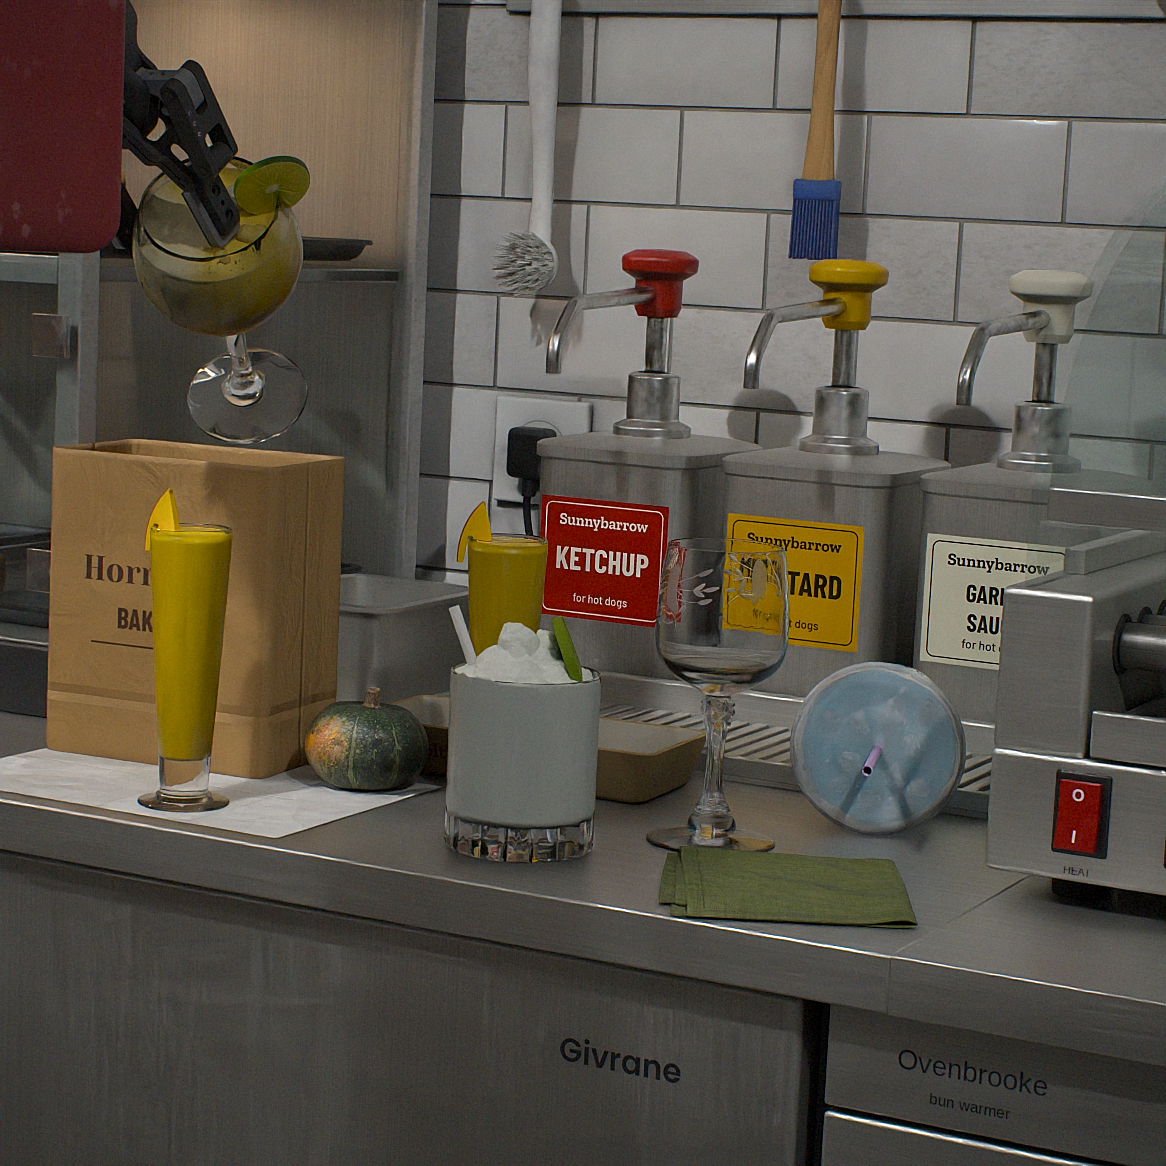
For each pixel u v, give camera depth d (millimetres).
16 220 901
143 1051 1592
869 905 1429
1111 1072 1322
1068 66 1993
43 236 907
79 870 1602
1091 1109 1328
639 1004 1438
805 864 1515
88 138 909
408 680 1958
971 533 1824
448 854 1520
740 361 2133
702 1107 1426
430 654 1979
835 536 1869
